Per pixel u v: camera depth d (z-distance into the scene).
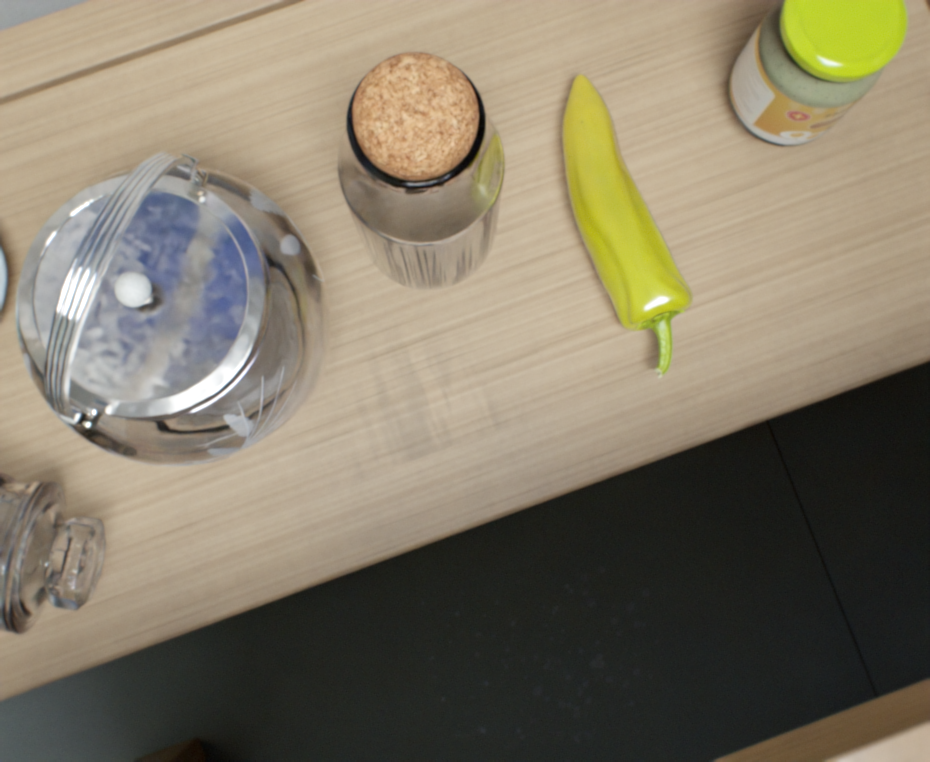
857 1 0.487
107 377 0.445
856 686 0.995
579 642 1.000
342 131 0.593
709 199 0.588
